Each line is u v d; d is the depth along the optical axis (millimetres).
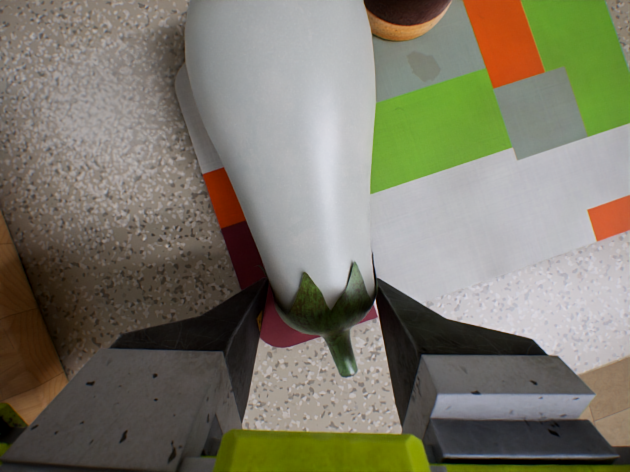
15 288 143
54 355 149
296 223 93
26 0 151
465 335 79
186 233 153
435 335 79
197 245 153
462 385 61
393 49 150
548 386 60
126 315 153
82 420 56
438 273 151
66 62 152
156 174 153
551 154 151
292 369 154
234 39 74
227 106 82
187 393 61
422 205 150
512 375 63
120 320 153
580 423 61
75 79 152
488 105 150
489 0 150
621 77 151
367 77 88
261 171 88
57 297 153
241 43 74
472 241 151
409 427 79
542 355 68
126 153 152
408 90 150
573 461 56
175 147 153
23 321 140
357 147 92
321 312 100
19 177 152
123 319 153
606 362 156
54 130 152
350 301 101
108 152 152
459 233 151
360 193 99
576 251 155
